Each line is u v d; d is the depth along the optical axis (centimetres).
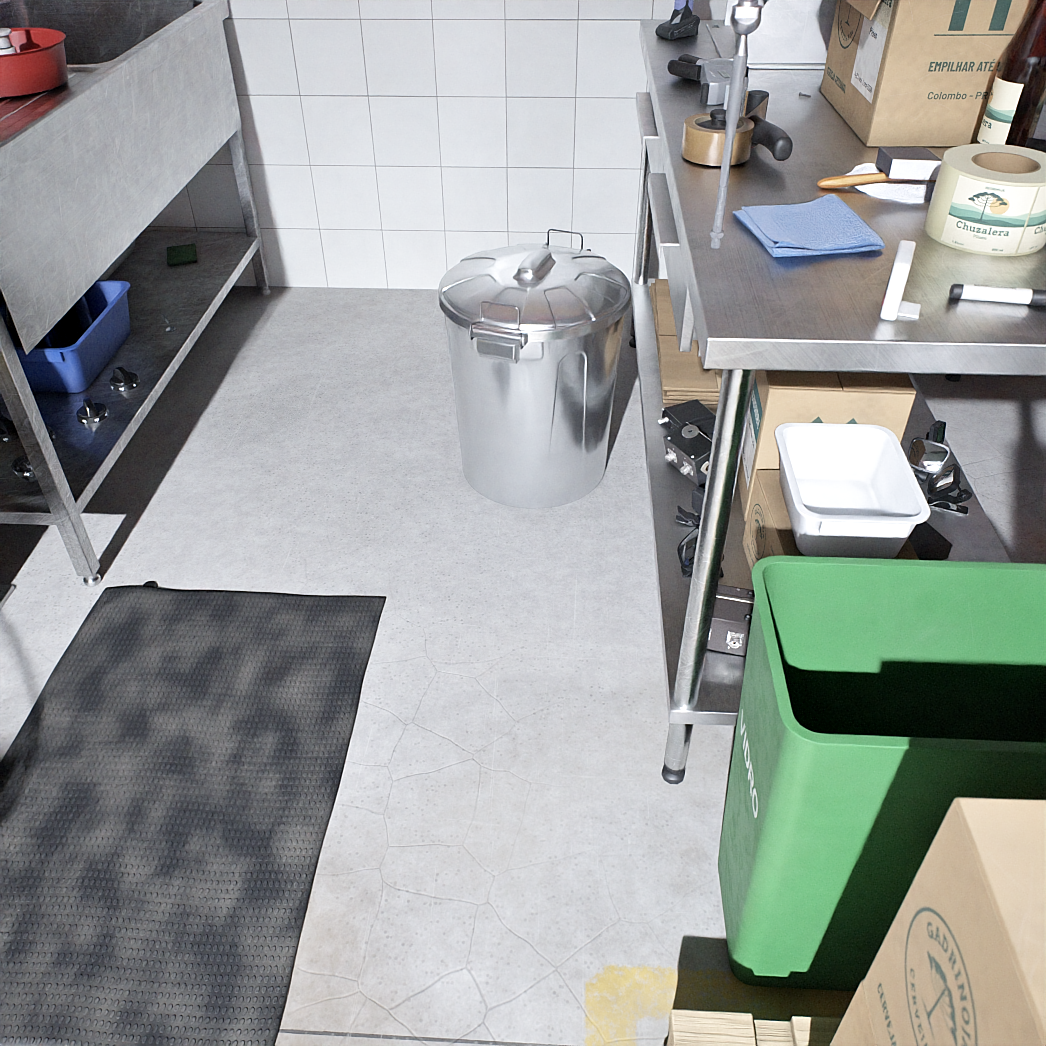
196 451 235.4
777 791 101.6
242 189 281.6
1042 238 117.8
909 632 117.7
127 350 235.3
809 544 144.3
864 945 121.2
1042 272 114.0
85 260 184.7
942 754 92.8
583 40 256.5
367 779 159.2
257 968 134.0
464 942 137.2
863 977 127.5
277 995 131.0
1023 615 114.9
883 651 119.9
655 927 138.7
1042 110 165.6
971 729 127.7
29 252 165.5
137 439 239.8
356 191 286.9
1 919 140.0
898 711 126.4
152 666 178.9
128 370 227.6
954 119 147.8
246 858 147.4
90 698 172.9
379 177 283.8
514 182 282.4
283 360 270.7
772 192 135.6
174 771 160.2
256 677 176.5
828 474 162.0
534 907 141.3
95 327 218.1
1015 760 92.8
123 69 196.6
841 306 107.4
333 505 217.9
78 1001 130.6
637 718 168.9
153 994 131.3
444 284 197.3
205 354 273.9
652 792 156.8
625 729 167.0
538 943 137.0
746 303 108.2
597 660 179.8
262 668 178.3
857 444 158.6
